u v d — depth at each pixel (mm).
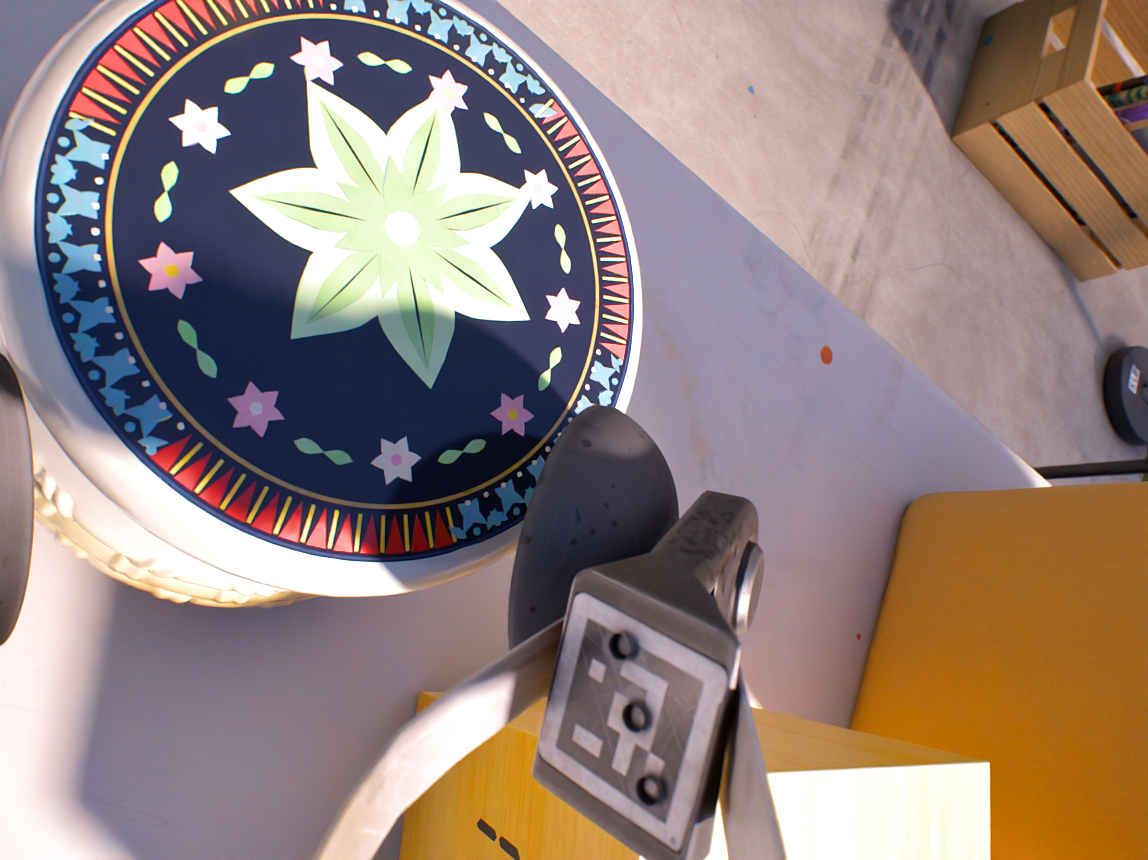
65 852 183
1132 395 1879
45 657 185
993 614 288
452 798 200
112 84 105
